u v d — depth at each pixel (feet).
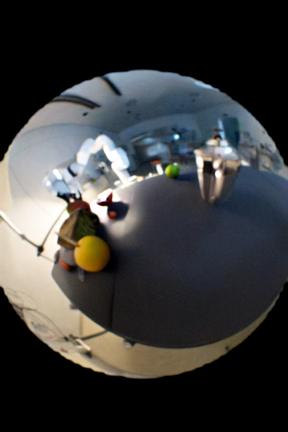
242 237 0.281
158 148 7.003
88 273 0.577
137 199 0.962
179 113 6.272
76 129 2.862
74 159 3.644
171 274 0.380
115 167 2.114
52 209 2.626
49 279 1.713
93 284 0.493
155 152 7.271
